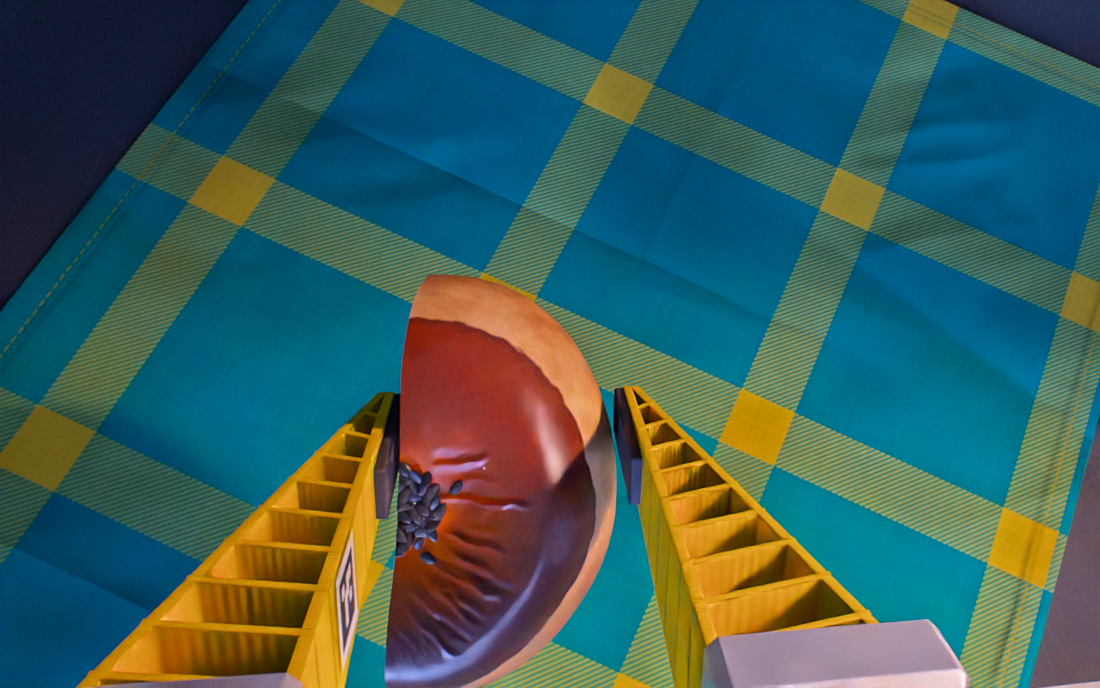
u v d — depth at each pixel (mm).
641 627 244
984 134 316
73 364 246
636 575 248
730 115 304
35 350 246
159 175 268
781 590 128
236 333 255
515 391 174
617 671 239
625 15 312
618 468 258
